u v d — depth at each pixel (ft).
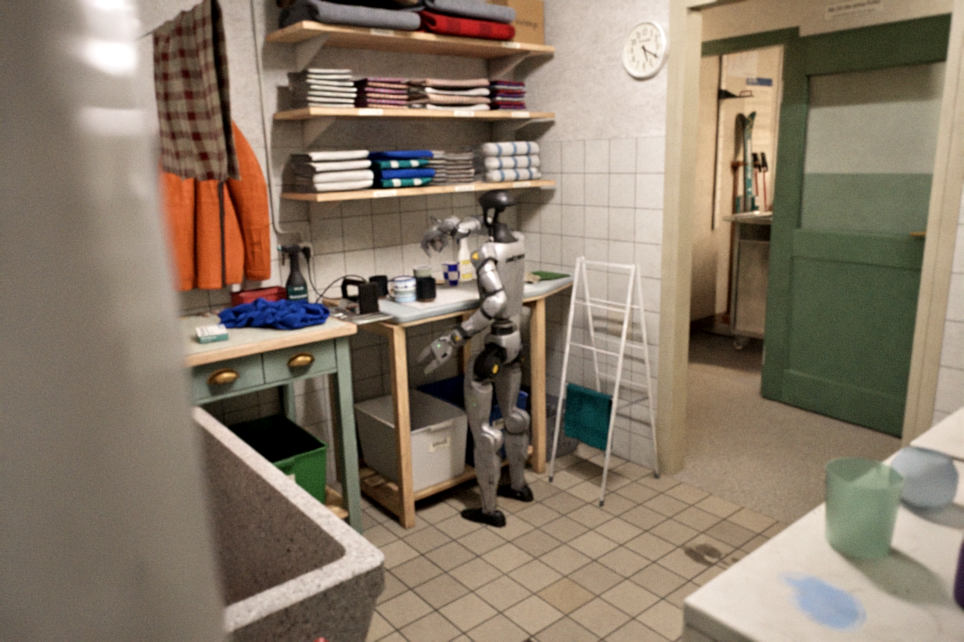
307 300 8.706
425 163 9.523
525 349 9.278
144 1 7.897
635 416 10.647
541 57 10.908
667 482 10.160
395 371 8.582
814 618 2.354
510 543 8.690
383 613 7.426
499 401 9.534
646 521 9.110
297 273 8.593
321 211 9.252
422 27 9.137
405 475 8.911
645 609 7.365
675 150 9.290
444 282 10.909
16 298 0.305
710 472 10.434
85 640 0.346
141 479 0.374
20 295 0.306
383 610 7.476
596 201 10.529
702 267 18.091
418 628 7.174
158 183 0.443
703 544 8.536
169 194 8.027
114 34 0.358
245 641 3.122
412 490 9.023
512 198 8.431
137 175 0.376
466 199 11.243
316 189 8.628
